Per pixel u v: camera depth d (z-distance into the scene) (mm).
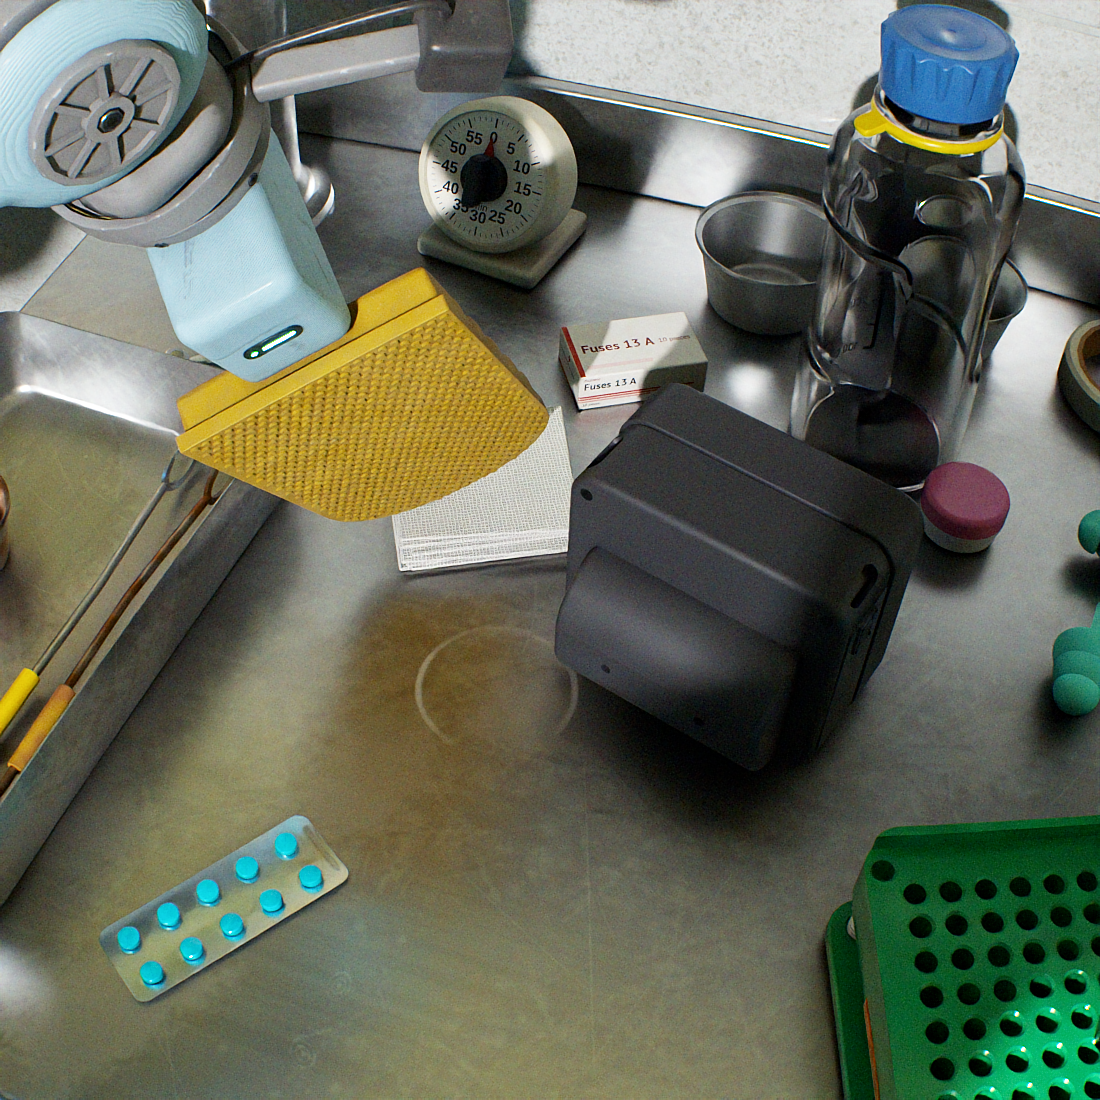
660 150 762
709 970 482
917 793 532
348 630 580
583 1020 469
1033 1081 399
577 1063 459
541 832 520
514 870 509
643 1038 465
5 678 558
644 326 680
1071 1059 403
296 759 538
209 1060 455
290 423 451
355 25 354
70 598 587
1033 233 718
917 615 590
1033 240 721
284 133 727
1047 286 739
